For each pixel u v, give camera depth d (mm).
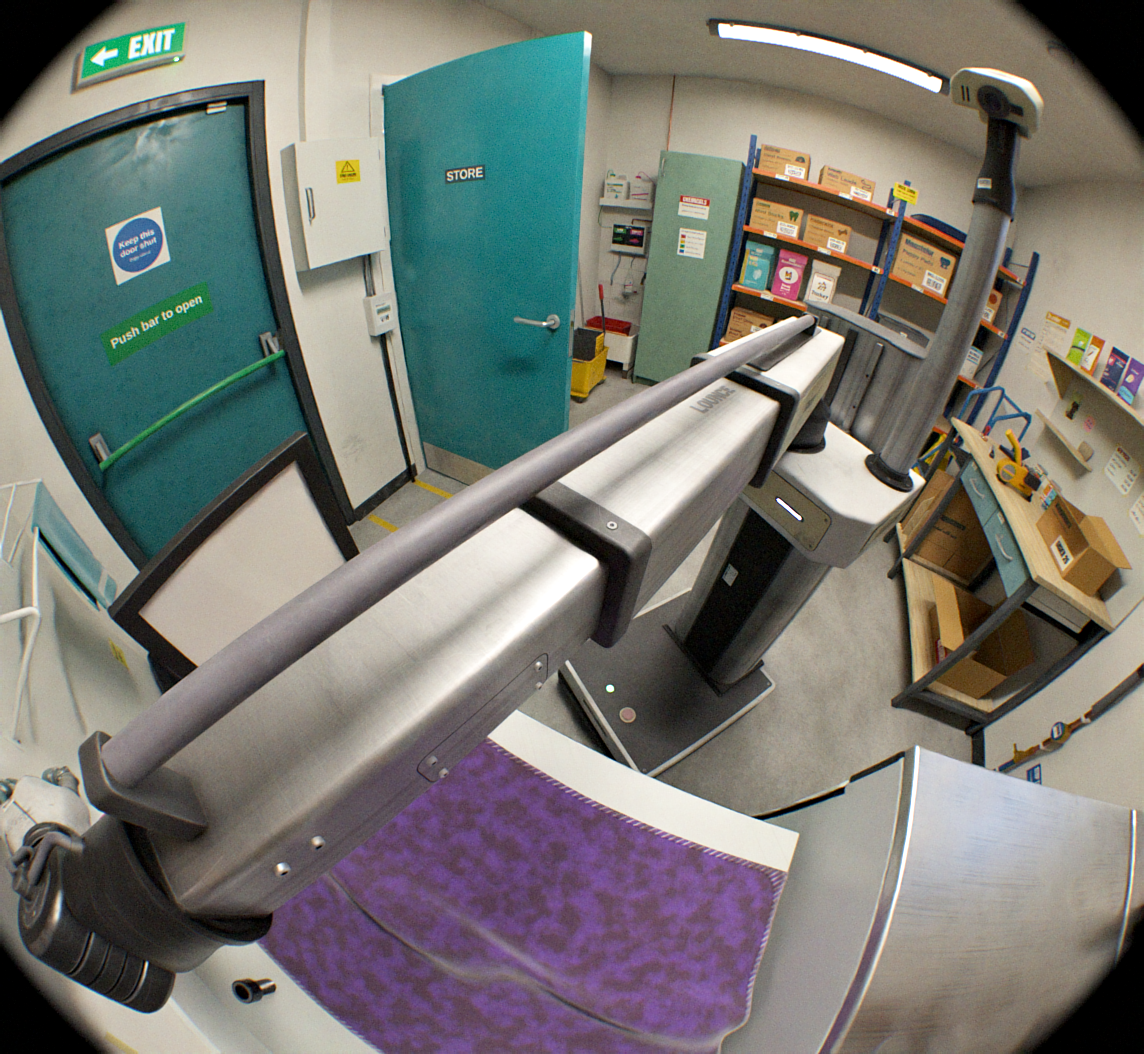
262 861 76
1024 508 925
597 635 210
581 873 343
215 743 97
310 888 287
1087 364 652
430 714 119
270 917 90
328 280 1256
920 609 1479
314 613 92
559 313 1293
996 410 1528
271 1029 129
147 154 391
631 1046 185
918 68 495
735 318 2533
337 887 292
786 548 783
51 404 492
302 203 898
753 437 244
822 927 231
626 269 3052
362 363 1612
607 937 289
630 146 2284
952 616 1205
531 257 1196
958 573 1629
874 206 1491
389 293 1496
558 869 346
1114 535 575
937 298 1610
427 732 118
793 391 274
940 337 338
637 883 334
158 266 669
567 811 395
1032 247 989
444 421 1970
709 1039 173
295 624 89
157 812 57
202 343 955
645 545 165
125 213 458
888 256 1647
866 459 508
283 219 947
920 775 257
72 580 401
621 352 3165
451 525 118
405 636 137
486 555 167
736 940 274
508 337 1462
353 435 1742
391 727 113
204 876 63
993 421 1334
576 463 151
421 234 1317
